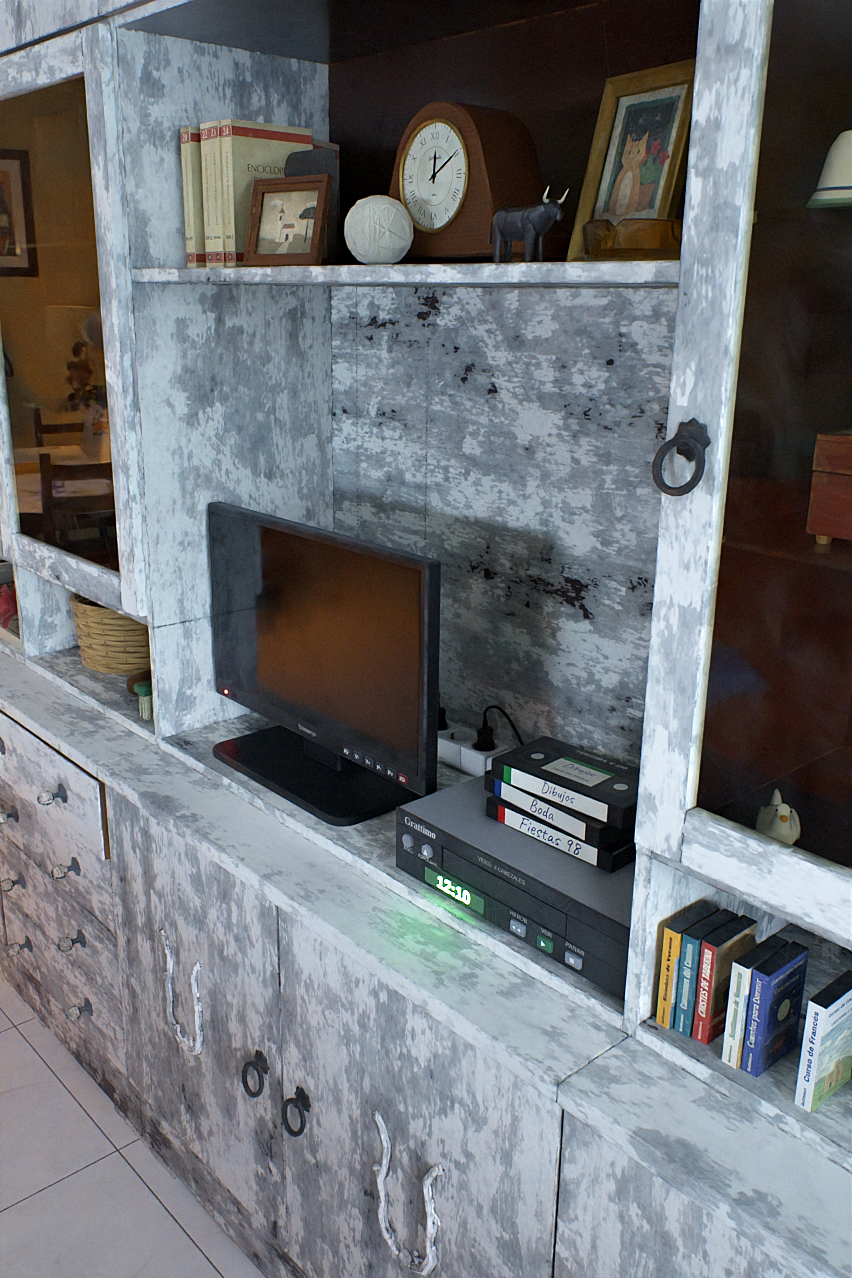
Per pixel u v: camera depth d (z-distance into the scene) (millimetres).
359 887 1358
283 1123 1428
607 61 1306
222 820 1525
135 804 1618
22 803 2017
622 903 1129
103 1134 1960
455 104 1196
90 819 1757
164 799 1585
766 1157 940
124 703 1901
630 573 1426
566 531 1495
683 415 885
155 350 1596
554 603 1537
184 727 1782
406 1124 1250
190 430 1664
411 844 1321
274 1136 1505
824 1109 971
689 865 968
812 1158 939
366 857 1393
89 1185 1848
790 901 897
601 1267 1042
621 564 1434
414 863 1328
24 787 1960
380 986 1236
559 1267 1090
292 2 1317
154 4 1373
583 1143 1028
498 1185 1141
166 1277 1678
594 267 948
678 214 1273
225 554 1680
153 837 1616
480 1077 1129
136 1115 1939
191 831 1497
